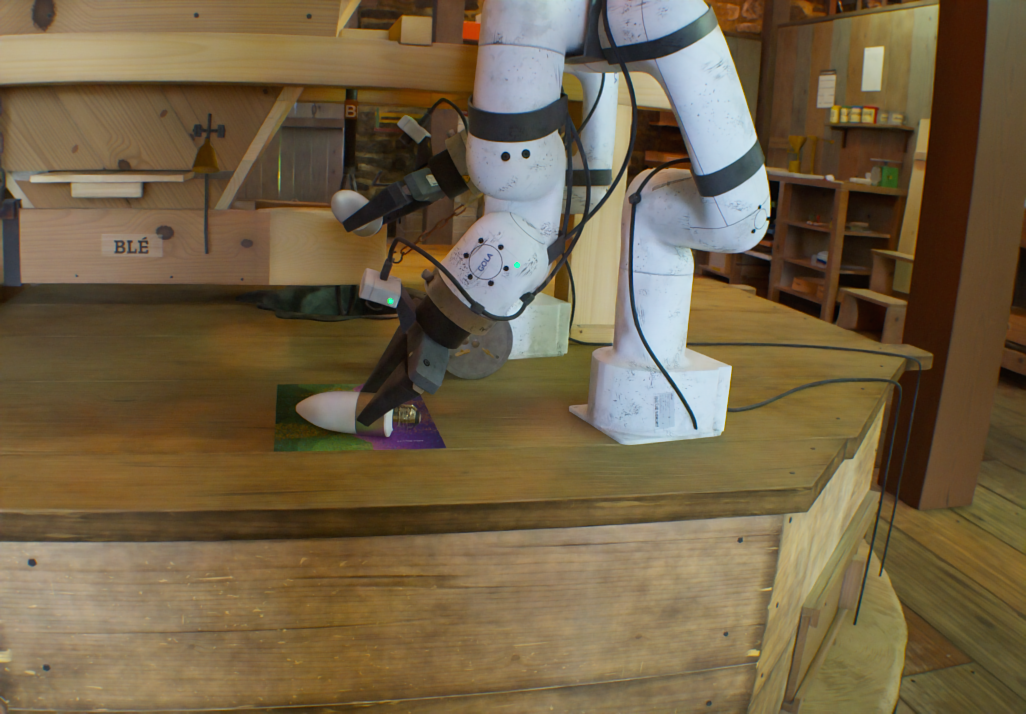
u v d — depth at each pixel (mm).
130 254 1390
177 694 756
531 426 957
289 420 923
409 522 738
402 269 2035
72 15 1123
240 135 1353
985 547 2147
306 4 1200
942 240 2270
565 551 811
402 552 771
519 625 820
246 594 747
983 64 2062
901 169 5204
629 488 798
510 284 791
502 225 783
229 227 1420
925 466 2351
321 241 1468
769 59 6596
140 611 727
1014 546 2156
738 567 864
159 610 731
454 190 1047
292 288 1690
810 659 1202
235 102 1312
